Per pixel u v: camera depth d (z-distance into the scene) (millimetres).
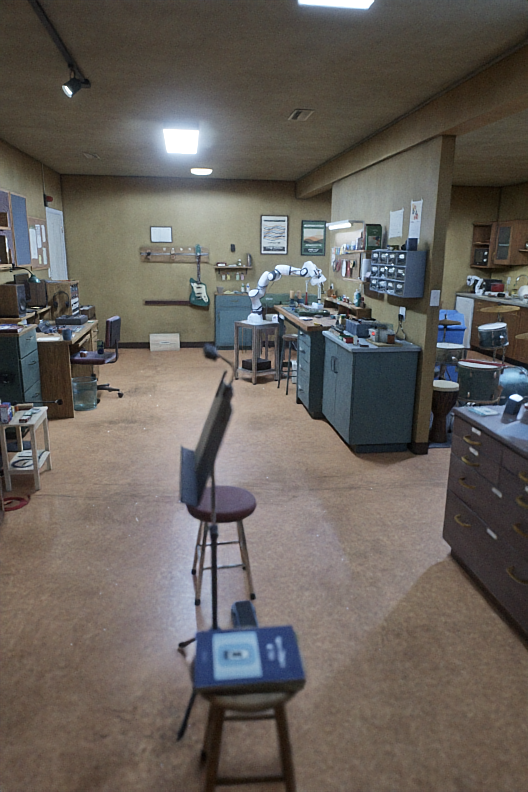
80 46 3032
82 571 2831
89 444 4656
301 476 4052
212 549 1950
